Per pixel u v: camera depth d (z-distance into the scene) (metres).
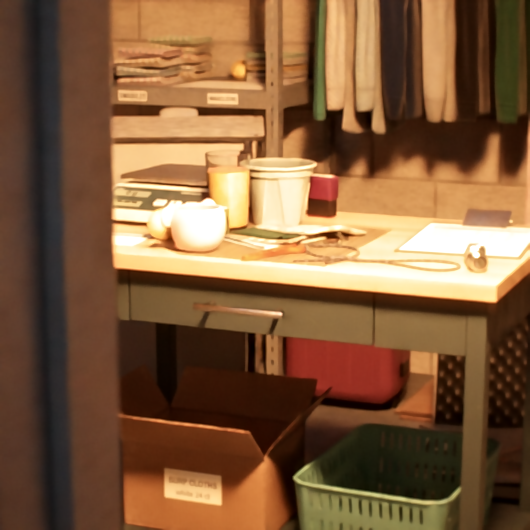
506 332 2.451
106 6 0.715
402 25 3.738
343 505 2.519
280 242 2.584
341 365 4.007
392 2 3.737
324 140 4.407
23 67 0.649
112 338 0.745
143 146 3.219
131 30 4.659
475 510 2.362
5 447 0.655
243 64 4.349
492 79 3.942
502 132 4.206
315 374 4.046
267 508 2.678
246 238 2.611
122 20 4.667
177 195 2.814
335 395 4.037
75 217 0.678
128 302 2.579
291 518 2.818
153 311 2.558
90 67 0.705
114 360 0.748
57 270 0.674
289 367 4.080
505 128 4.196
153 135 3.230
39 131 0.666
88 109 0.682
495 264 2.419
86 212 0.687
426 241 2.606
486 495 2.712
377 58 3.834
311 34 4.402
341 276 2.375
